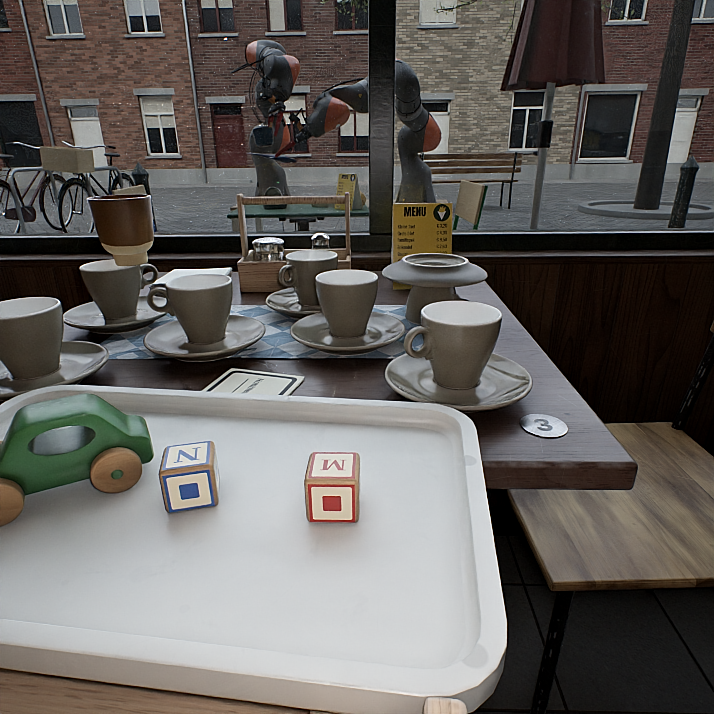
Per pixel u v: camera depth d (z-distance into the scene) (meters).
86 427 0.365
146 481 0.368
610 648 1.066
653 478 0.841
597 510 0.770
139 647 0.228
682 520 0.747
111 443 0.352
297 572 0.287
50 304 0.562
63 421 0.332
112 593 0.275
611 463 0.407
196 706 0.248
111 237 0.667
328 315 0.622
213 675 0.220
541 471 0.410
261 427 0.438
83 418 0.337
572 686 0.992
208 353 0.574
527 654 1.056
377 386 0.542
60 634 0.235
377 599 0.269
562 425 0.459
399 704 0.211
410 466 0.381
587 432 0.450
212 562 0.295
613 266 1.088
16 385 0.527
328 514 0.320
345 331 0.627
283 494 0.352
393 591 0.274
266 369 0.586
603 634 1.097
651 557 0.681
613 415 1.228
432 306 0.520
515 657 1.050
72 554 0.302
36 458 0.331
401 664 0.235
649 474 0.852
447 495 0.349
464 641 0.246
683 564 0.669
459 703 0.204
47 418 0.330
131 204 0.658
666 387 1.195
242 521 0.327
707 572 0.656
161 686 0.228
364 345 0.619
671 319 1.130
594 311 1.128
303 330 0.661
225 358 0.620
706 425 1.231
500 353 0.624
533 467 0.409
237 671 0.218
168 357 0.620
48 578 0.285
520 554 1.315
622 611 1.150
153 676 0.226
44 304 0.564
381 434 0.425
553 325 1.143
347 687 0.211
